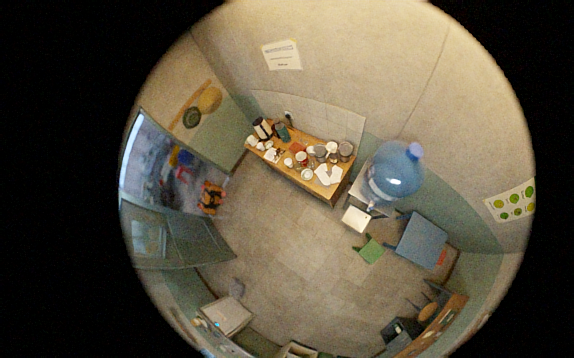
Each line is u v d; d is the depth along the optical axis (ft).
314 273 4.724
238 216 5.683
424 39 0.373
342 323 3.757
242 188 6.113
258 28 0.768
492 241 1.372
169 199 6.731
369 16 0.414
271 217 5.564
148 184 3.990
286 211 5.598
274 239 5.262
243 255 5.076
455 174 1.592
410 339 1.525
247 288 4.510
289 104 2.801
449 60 0.388
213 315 1.970
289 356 1.981
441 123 1.157
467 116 0.744
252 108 4.070
